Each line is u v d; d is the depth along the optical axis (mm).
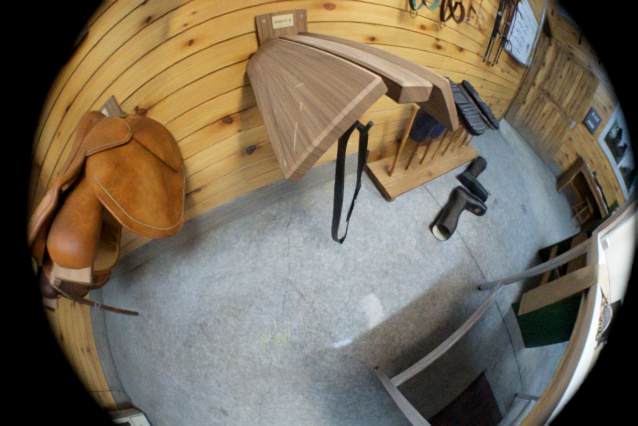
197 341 596
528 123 1518
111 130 158
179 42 209
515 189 1129
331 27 379
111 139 157
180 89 327
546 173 1339
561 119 805
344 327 704
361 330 694
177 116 385
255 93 239
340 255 886
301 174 152
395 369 576
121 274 677
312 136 132
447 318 686
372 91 109
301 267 854
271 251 893
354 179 1131
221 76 375
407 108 843
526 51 498
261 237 931
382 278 822
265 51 285
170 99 326
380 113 806
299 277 828
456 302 724
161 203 299
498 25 303
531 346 373
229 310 718
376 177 1039
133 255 661
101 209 124
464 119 478
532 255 788
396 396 317
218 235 929
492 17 307
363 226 967
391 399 480
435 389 472
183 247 875
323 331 694
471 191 1072
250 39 323
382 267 851
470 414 283
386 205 1034
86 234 77
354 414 444
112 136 160
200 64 305
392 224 972
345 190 1086
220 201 798
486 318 641
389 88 127
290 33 342
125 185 188
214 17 210
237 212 932
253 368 569
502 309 644
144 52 153
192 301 714
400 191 987
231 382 503
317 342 666
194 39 231
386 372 571
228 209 874
